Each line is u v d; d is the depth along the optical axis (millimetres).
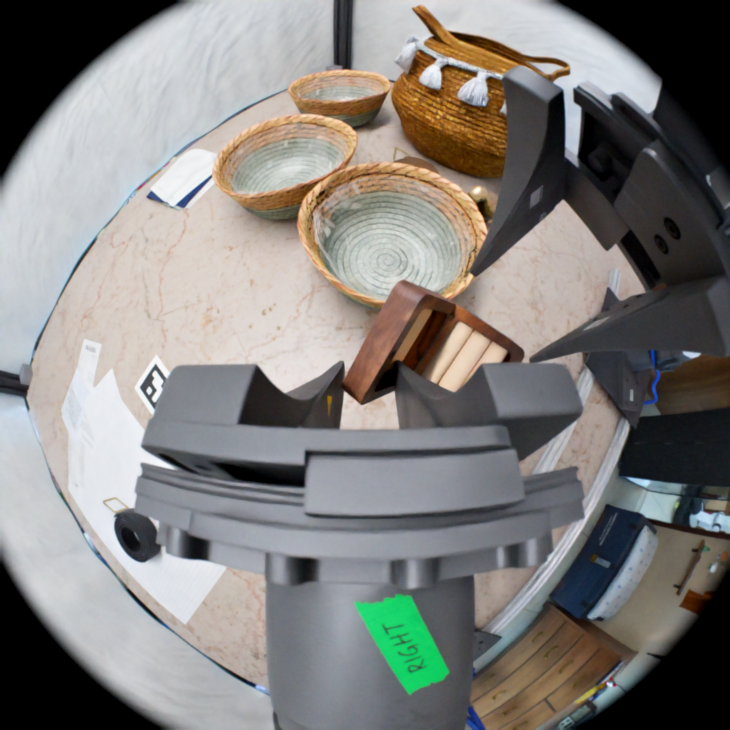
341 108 344
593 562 908
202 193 378
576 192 88
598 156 55
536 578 289
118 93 132
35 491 190
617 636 472
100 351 321
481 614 285
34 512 154
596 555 923
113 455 294
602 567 832
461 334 163
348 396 334
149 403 315
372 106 360
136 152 301
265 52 298
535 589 277
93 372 313
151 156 343
